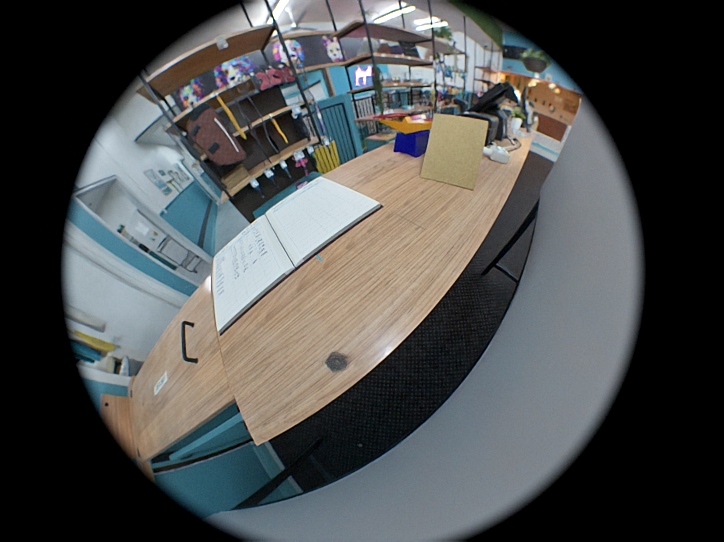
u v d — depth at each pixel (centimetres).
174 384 22.1
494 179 32.8
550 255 17.7
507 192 29.1
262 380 20.6
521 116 51.3
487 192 30.5
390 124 44.2
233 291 31.0
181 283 118.5
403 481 9.1
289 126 125.3
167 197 149.7
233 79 121.7
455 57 90.5
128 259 59.5
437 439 13.2
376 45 67.8
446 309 102.9
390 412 77.1
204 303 33.9
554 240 17.8
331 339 22.3
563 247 13.9
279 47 112.8
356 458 62.9
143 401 19.0
